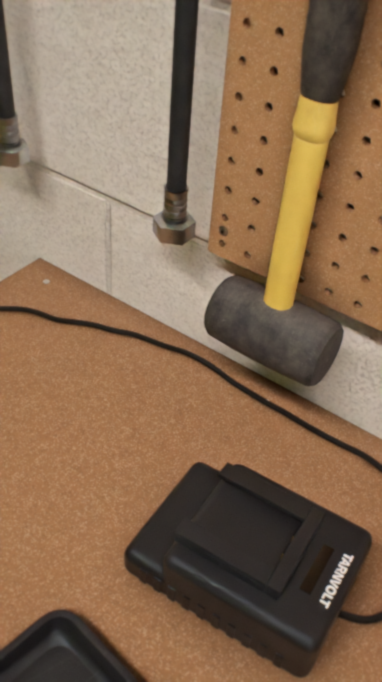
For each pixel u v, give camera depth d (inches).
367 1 15.17
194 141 22.74
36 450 23.16
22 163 26.09
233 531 19.07
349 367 23.90
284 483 22.83
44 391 25.17
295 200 18.43
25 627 18.70
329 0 15.09
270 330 20.64
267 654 18.10
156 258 26.86
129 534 21.03
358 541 19.10
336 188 19.37
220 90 21.12
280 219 19.11
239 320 21.07
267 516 19.51
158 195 25.01
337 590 17.99
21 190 29.71
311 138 17.18
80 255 29.64
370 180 18.62
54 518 21.26
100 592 19.58
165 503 20.68
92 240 28.62
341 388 24.65
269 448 23.90
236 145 20.62
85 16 22.71
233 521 19.31
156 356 26.94
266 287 20.73
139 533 19.91
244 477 19.91
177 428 24.29
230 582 17.93
